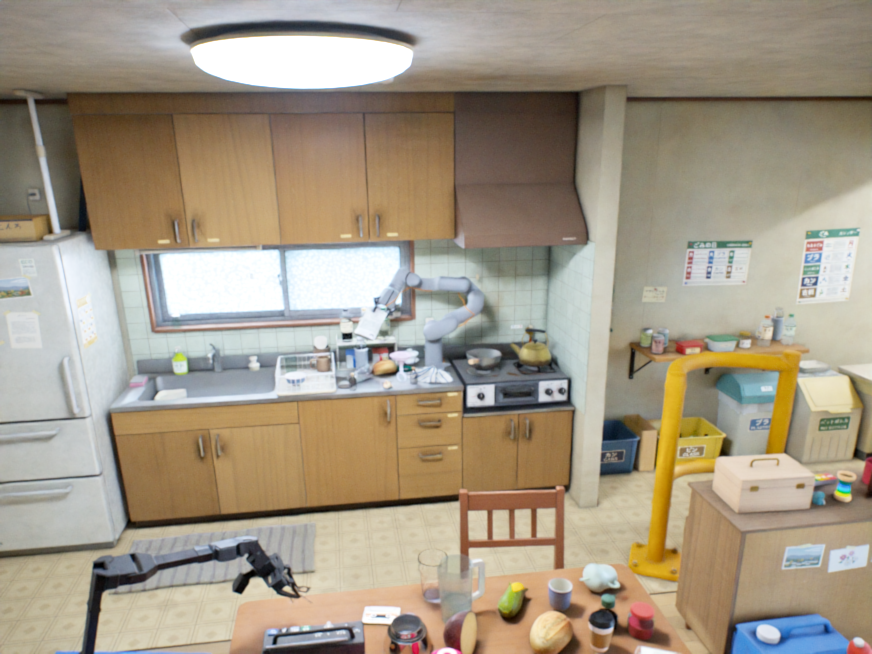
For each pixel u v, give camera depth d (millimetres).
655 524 3073
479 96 3218
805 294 4240
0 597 2999
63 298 2918
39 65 2093
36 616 2871
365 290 3884
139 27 1508
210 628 2784
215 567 3188
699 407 4392
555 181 3404
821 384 4146
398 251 3840
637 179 3843
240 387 3778
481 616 1885
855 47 1975
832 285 4248
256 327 3759
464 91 3196
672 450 2935
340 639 1608
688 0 1320
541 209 3313
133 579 1529
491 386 3551
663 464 2967
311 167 3208
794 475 2347
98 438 3214
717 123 3808
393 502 3733
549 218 3290
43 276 2874
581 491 3647
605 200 3148
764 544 2297
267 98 3083
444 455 3607
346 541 3398
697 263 4062
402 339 3935
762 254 4109
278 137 3143
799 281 4204
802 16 1498
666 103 3729
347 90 3059
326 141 3180
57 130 3325
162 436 3338
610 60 2178
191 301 3790
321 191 3250
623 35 1710
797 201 4032
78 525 3263
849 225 4133
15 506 3185
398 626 1774
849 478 2398
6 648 2685
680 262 4046
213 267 3749
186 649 2667
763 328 4007
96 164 3065
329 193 3258
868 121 3937
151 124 3046
